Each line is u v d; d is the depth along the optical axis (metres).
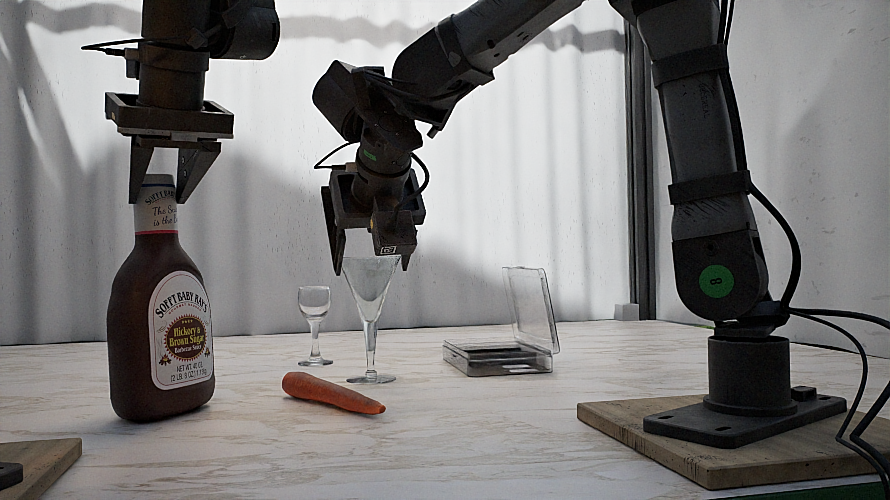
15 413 0.737
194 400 0.715
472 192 1.550
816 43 1.123
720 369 0.572
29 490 0.451
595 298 1.612
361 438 0.609
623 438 0.572
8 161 1.356
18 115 1.360
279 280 1.457
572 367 0.958
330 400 0.729
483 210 1.558
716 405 0.570
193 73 0.644
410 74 0.726
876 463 0.447
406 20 1.528
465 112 1.551
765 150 1.258
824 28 1.107
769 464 0.468
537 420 0.661
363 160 0.763
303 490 0.477
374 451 0.568
